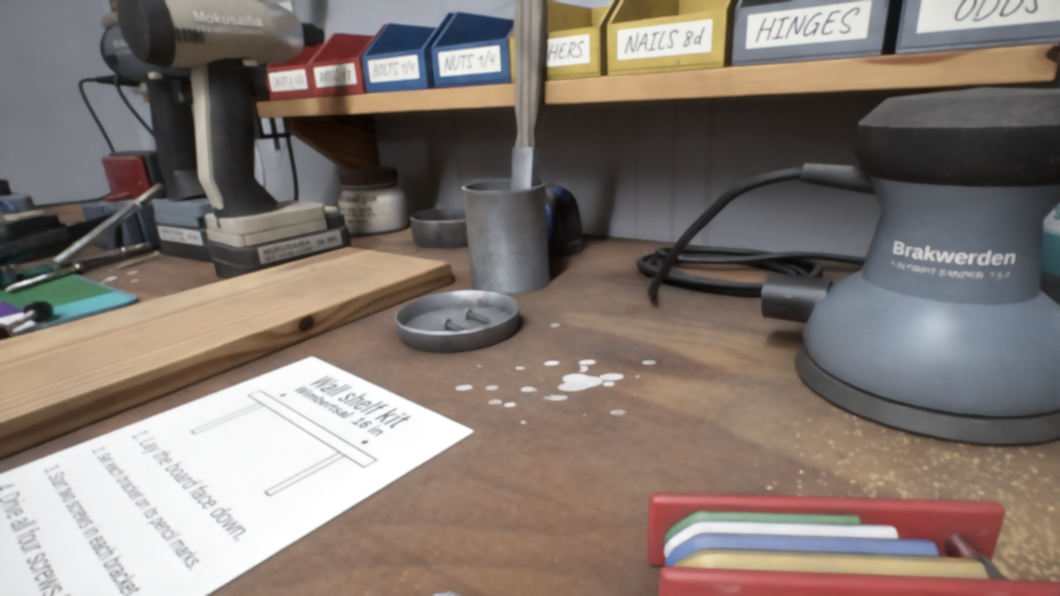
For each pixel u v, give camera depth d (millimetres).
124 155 983
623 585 183
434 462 252
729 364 329
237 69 497
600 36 431
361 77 590
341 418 289
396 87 564
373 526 215
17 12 1076
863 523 175
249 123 514
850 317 276
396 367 346
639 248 590
